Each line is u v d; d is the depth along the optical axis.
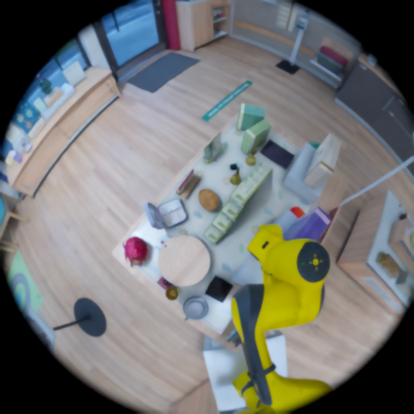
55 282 1.415
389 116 1.456
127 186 1.695
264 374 0.217
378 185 1.732
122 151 1.798
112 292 1.433
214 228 0.777
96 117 1.946
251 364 0.240
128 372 1.199
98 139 1.851
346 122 1.969
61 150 1.725
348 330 1.305
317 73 2.159
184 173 0.879
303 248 0.294
